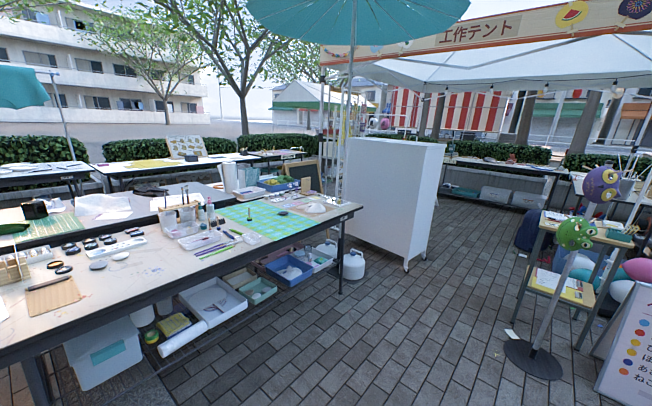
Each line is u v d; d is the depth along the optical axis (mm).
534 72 3953
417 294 2072
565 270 1342
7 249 1047
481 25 1929
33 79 2358
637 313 1277
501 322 1816
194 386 1303
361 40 2313
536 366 1486
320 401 1260
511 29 1829
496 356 1547
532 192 4578
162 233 1301
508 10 1971
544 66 3773
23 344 680
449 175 5384
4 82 2243
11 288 866
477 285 2222
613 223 1624
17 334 694
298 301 1936
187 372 1375
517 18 1797
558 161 7461
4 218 1294
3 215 1329
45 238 1122
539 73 3946
